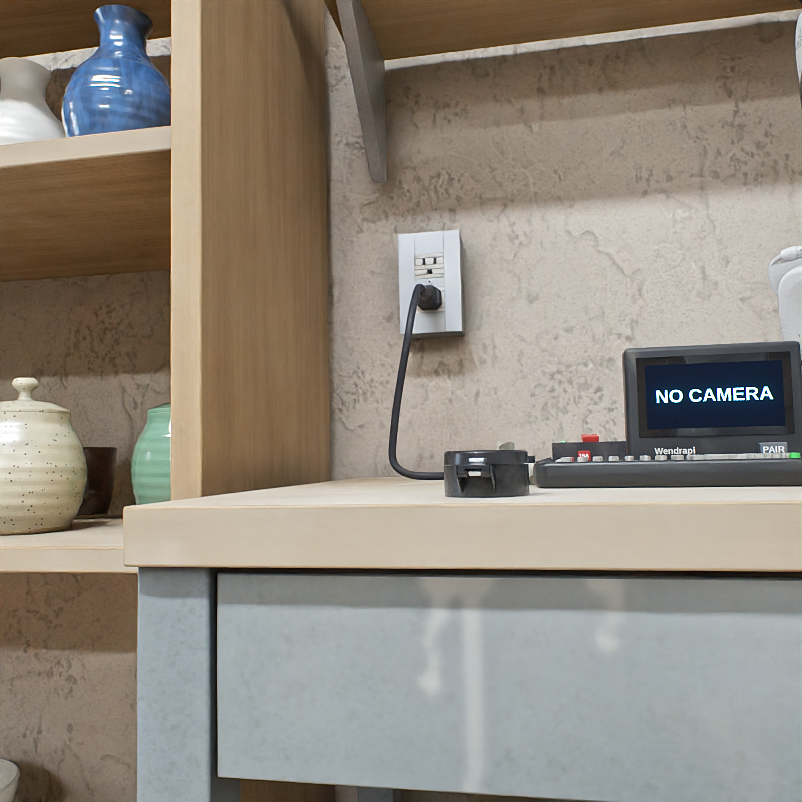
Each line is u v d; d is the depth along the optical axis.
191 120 0.556
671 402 0.574
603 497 0.362
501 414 0.856
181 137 0.557
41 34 0.923
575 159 0.860
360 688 0.355
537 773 0.337
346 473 0.887
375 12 0.793
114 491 0.942
